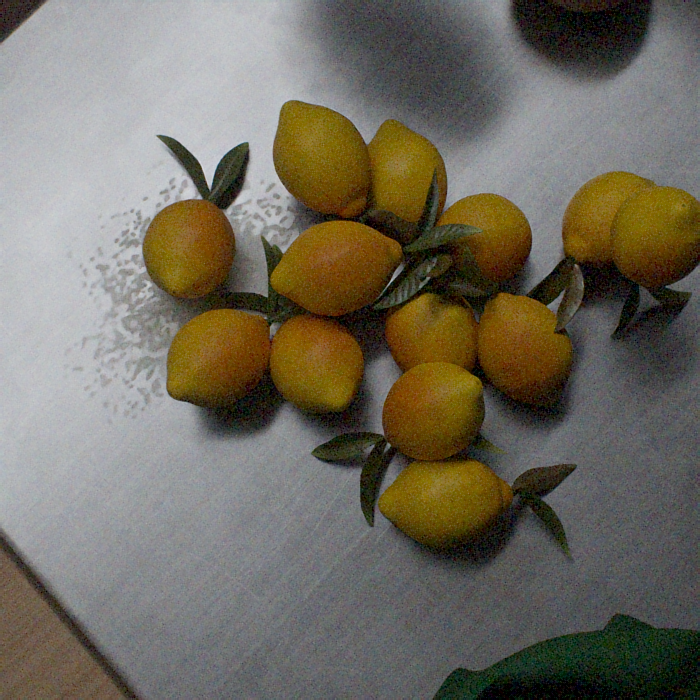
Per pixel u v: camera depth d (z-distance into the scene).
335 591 0.709
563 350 0.692
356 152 0.690
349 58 0.763
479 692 0.633
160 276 0.695
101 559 0.712
